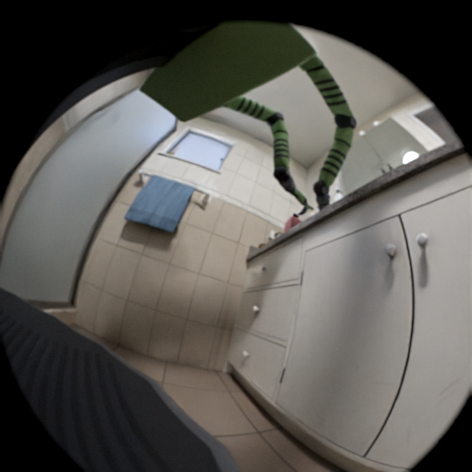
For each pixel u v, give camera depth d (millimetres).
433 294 139
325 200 565
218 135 1245
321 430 233
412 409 81
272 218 1303
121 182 747
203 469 54
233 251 1106
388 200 268
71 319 521
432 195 133
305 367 393
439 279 129
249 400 599
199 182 1079
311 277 508
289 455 230
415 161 145
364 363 241
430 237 154
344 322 336
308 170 1715
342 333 330
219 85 213
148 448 56
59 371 62
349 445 143
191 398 499
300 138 1325
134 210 773
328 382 302
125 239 808
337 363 306
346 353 296
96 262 701
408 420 72
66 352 104
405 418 81
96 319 653
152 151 915
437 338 105
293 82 628
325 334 379
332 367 314
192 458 66
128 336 734
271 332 617
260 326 712
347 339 310
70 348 121
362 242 344
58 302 406
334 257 433
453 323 77
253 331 756
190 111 309
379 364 207
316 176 1500
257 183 1315
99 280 700
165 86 184
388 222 269
